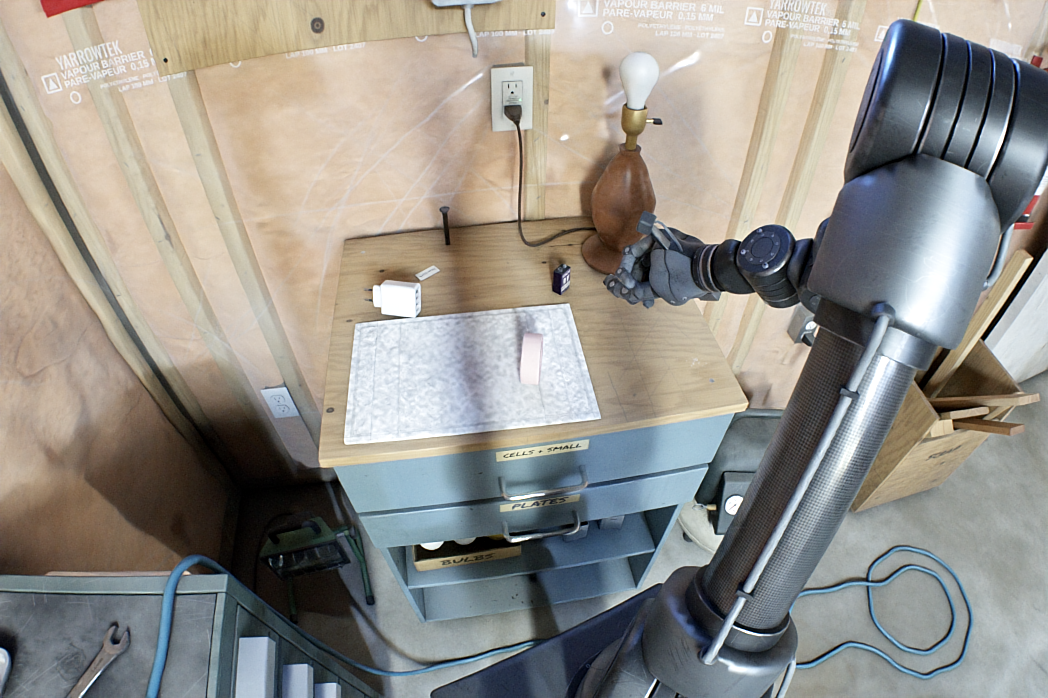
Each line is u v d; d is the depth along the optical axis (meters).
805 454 0.298
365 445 0.698
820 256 0.297
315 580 1.401
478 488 0.797
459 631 1.324
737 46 0.886
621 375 0.789
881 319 0.248
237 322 1.143
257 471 1.527
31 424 0.725
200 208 0.934
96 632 0.451
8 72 0.644
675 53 0.881
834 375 0.287
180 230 0.970
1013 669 1.140
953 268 0.236
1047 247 1.433
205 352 1.177
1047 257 1.260
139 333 1.092
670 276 0.672
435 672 1.245
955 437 1.288
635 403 0.753
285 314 1.162
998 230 0.235
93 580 0.489
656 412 0.742
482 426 0.719
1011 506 1.518
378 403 0.742
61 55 0.655
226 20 0.690
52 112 0.719
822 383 0.294
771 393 1.685
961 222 0.230
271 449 1.466
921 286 0.243
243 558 1.429
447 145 0.958
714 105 0.952
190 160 0.861
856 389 0.279
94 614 0.464
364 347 0.815
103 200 0.855
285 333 1.225
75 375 0.871
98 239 0.910
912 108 0.229
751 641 0.319
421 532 0.874
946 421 1.235
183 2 0.653
